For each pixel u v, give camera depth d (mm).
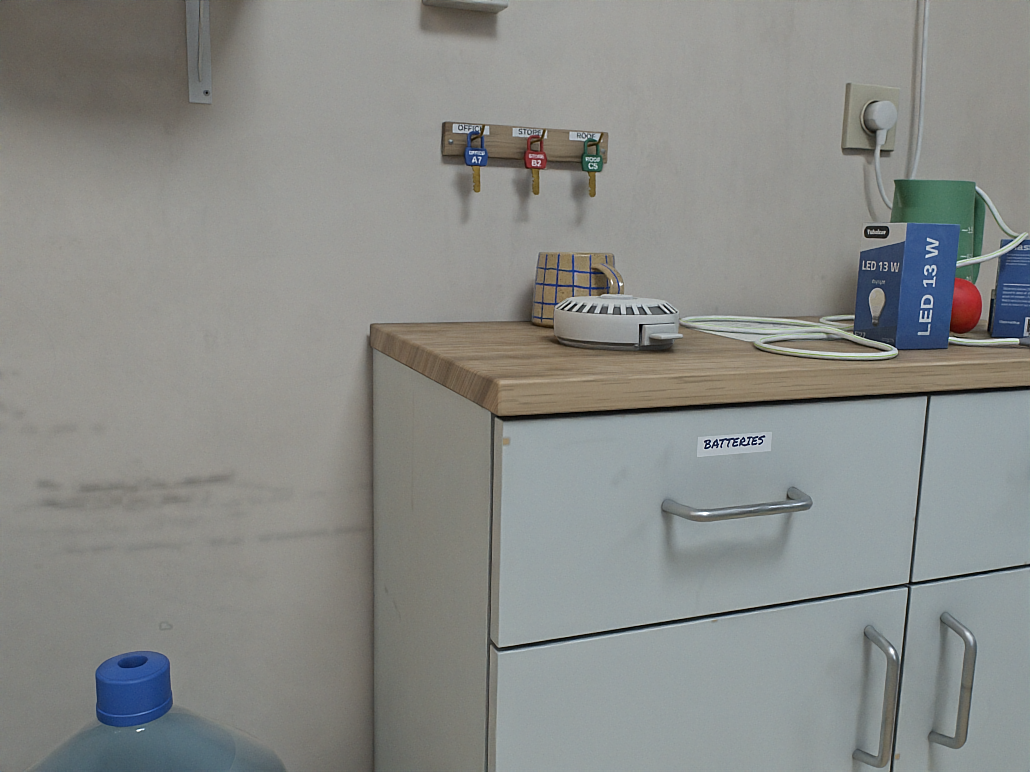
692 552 728
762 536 751
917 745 862
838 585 791
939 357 815
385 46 965
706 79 1113
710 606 743
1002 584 869
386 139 981
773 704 786
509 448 653
